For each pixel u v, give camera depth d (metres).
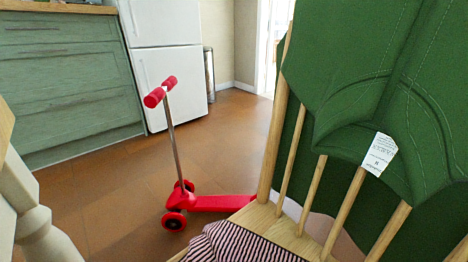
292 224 0.437
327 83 0.273
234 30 2.587
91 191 1.094
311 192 0.364
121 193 1.087
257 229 0.424
